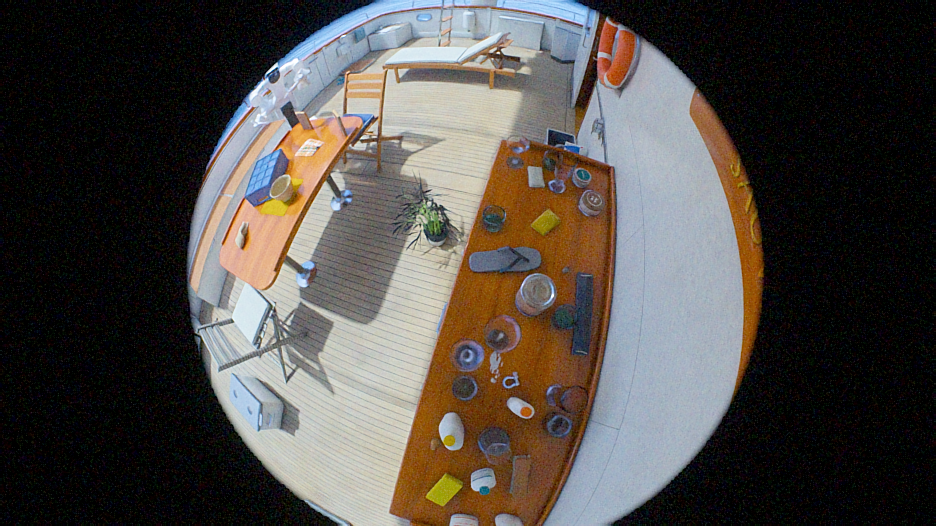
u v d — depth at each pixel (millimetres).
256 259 1155
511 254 981
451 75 2882
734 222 294
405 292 1873
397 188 2184
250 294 1317
